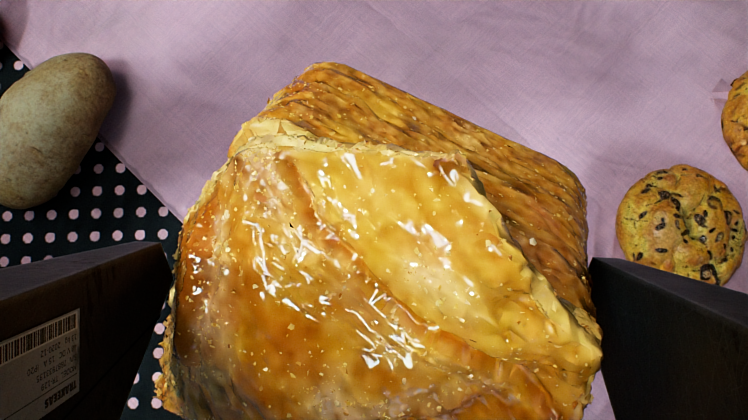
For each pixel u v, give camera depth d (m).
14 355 0.066
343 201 0.089
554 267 0.095
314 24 0.473
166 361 0.123
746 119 0.424
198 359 0.102
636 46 0.456
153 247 0.107
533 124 0.451
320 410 0.094
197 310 0.097
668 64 0.452
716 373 0.069
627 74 0.453
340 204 0.089
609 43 0.457
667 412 0.080
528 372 0.093
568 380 0.088
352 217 0.089
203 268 0.096
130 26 0.482
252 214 0.092
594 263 0.108
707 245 0.404
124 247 0.103
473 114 0.454
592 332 0.089
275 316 0.090
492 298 0.081
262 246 0.091
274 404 0.097
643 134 0.445
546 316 0.083
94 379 0.086
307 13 0.475
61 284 0.076
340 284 0.090
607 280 0.102
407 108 0.120
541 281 0.081
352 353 0.091
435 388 0.091
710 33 0.454
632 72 0.453
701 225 0.408
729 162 0.438
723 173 0.437
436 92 0.459
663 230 0.405
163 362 0.126
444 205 0.080
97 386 0.087
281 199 0.092
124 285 0.095
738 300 0.077
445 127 0.120
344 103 0.112
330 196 0.089
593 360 0.085
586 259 0.107
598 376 0.419
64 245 0.457
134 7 0.484
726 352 0.067
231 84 0.469
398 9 0.471
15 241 0.459
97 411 0.087
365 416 0.093
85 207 0.461
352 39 0.470
